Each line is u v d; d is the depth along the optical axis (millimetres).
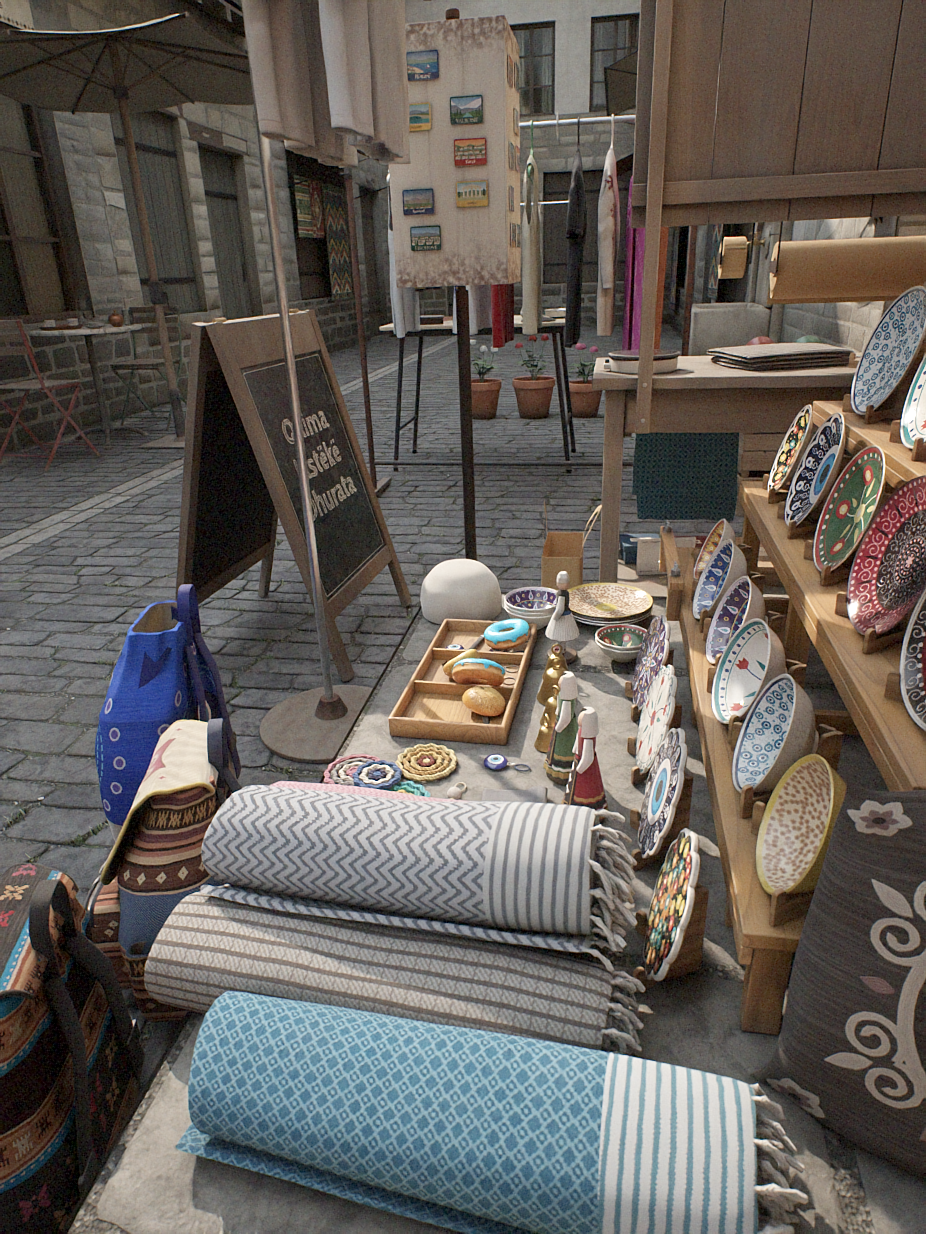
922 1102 637
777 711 981
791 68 1507
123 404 6347
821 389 1744
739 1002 846
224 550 2274
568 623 1553
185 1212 675
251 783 1689
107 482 4301
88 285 5881
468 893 783
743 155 1575
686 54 1526
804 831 829
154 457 4883
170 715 1332
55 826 1579
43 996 809
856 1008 653
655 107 1535
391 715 1346
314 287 10482
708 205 1620
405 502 3718
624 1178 593
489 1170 615
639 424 1776
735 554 1331
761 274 4922
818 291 1706
